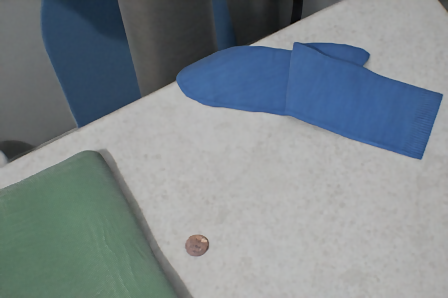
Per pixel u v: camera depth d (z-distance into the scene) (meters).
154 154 0.945
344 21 1.004
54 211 0.885
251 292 0.874
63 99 1.886
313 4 1.816
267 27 2.034
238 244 0.896
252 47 0.994
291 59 0.969
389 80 0.965
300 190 0.918
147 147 0.949
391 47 0.986
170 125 0.959
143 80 1.229
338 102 0.948
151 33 1.126
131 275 0.856
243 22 1.981
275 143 0.943
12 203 0.876
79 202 0.884
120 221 0.879
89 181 0.890
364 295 0.866
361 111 0.949
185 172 0.934
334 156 0.932
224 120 0.958
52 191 0.885
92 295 0.865
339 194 0.913
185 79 0.980
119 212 0.884
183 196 0.922
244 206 0.914
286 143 0.942
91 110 1.724
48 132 1.942
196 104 0.969
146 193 0.926
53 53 1.626
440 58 0.976
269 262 0.886
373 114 0.948
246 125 0.954
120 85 1.721
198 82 0.977
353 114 0.947
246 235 0.900
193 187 0.926
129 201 0.924
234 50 0.995
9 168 0.948
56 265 0.880
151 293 0.844
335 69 0.964
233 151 0.942
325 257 0.885
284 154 0.937
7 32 1.673
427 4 1.008
